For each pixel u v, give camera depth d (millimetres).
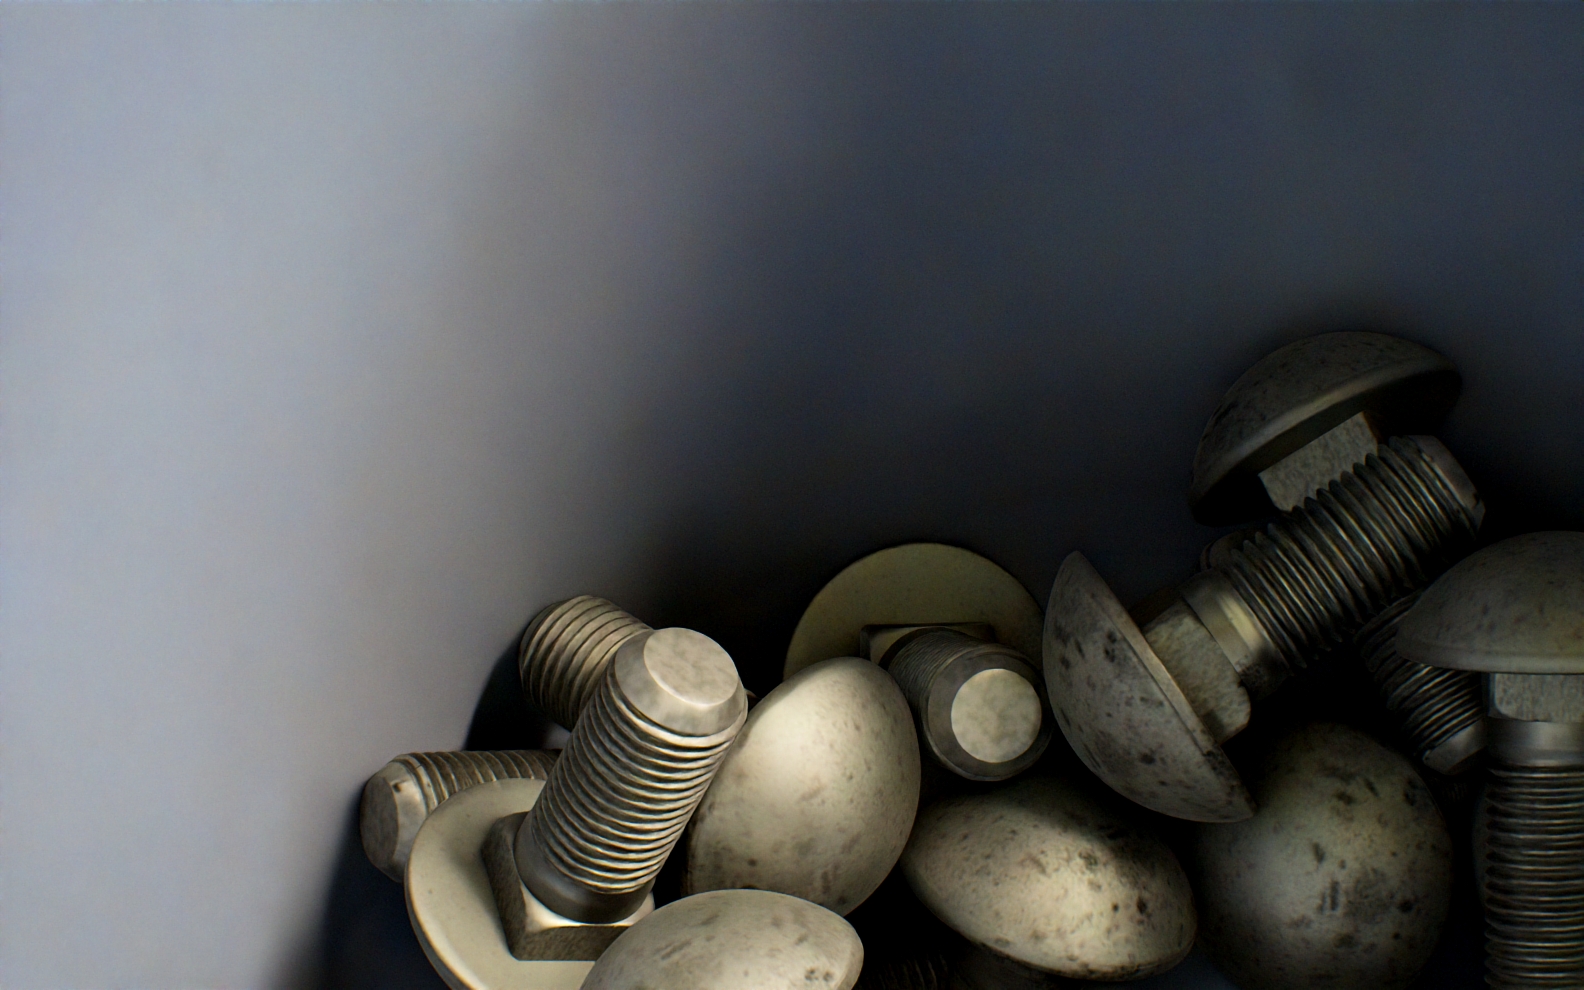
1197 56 349
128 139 278
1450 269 372
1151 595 362
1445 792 389
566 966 347
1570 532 345
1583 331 373
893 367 379
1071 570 352
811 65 337
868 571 391
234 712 339
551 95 321
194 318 301
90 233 280
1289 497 368
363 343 326
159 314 296
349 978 381
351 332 323
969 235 366
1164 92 353
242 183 296
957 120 351
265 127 294
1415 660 342
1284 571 352
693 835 346
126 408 298
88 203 278
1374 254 372
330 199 308
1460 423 389
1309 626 352
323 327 319
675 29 324
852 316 370
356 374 328
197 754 335
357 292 320
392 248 320
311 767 358
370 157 308
